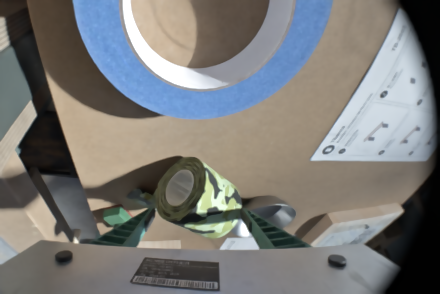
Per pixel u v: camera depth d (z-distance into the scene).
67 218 1.745
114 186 0.217
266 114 0.170
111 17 0.094
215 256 0.077
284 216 0.269
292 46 0.108
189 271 0.067
